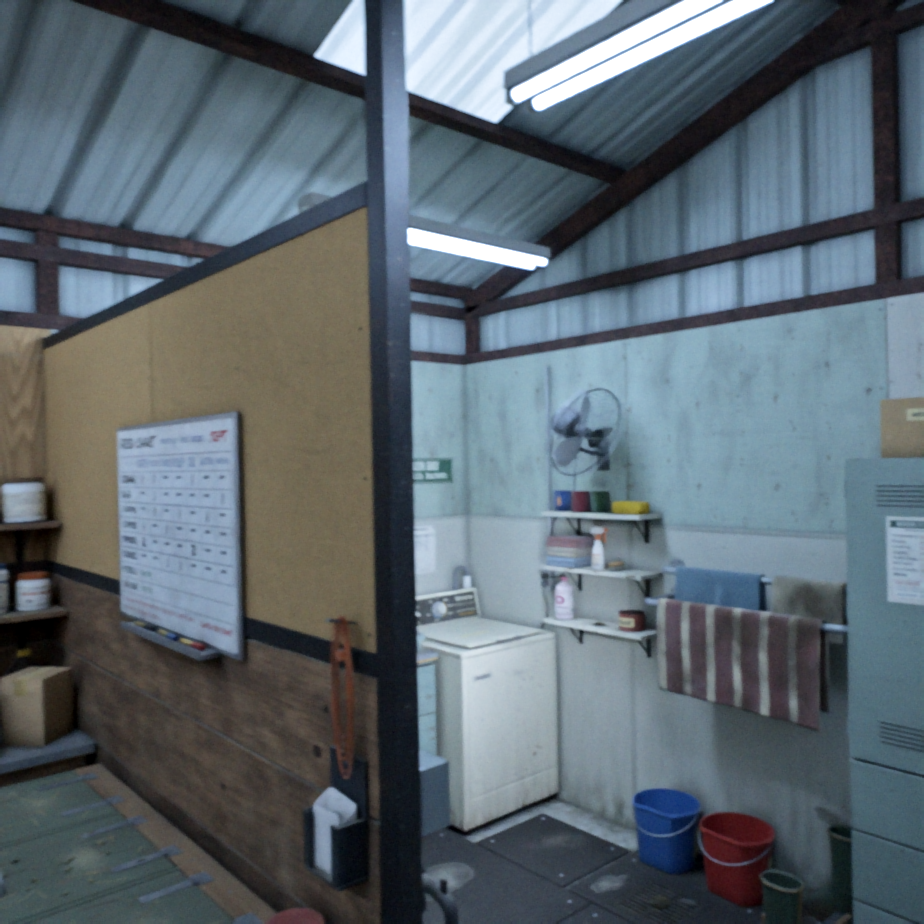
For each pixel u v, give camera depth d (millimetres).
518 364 4580
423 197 3965
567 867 3628
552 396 4388
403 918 1546
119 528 2652
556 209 4313
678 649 3472
